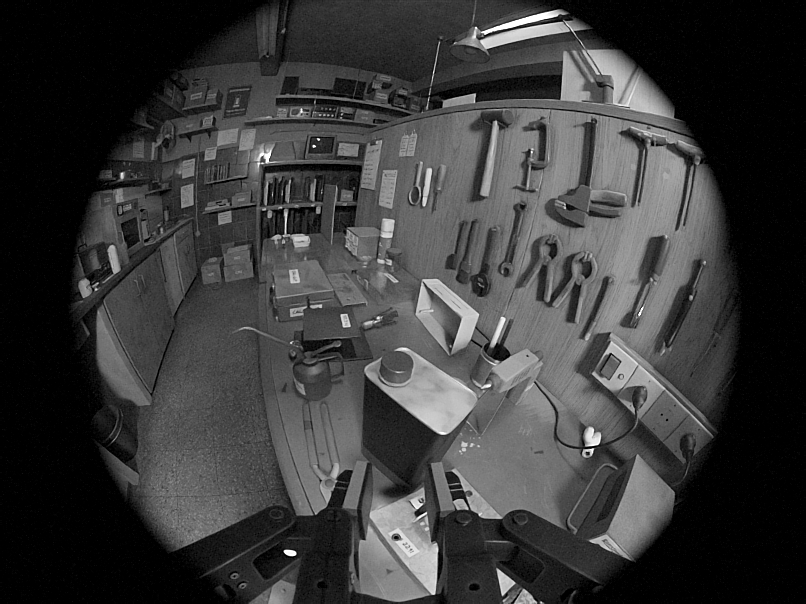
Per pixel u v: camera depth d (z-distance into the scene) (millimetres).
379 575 155
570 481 280
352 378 474
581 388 420
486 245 635
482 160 568
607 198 290
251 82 1391
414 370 251
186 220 1831
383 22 907
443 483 77
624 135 208
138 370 727
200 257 2313
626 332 317
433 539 59
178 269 1691
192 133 1296
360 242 1017
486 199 597
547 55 801
